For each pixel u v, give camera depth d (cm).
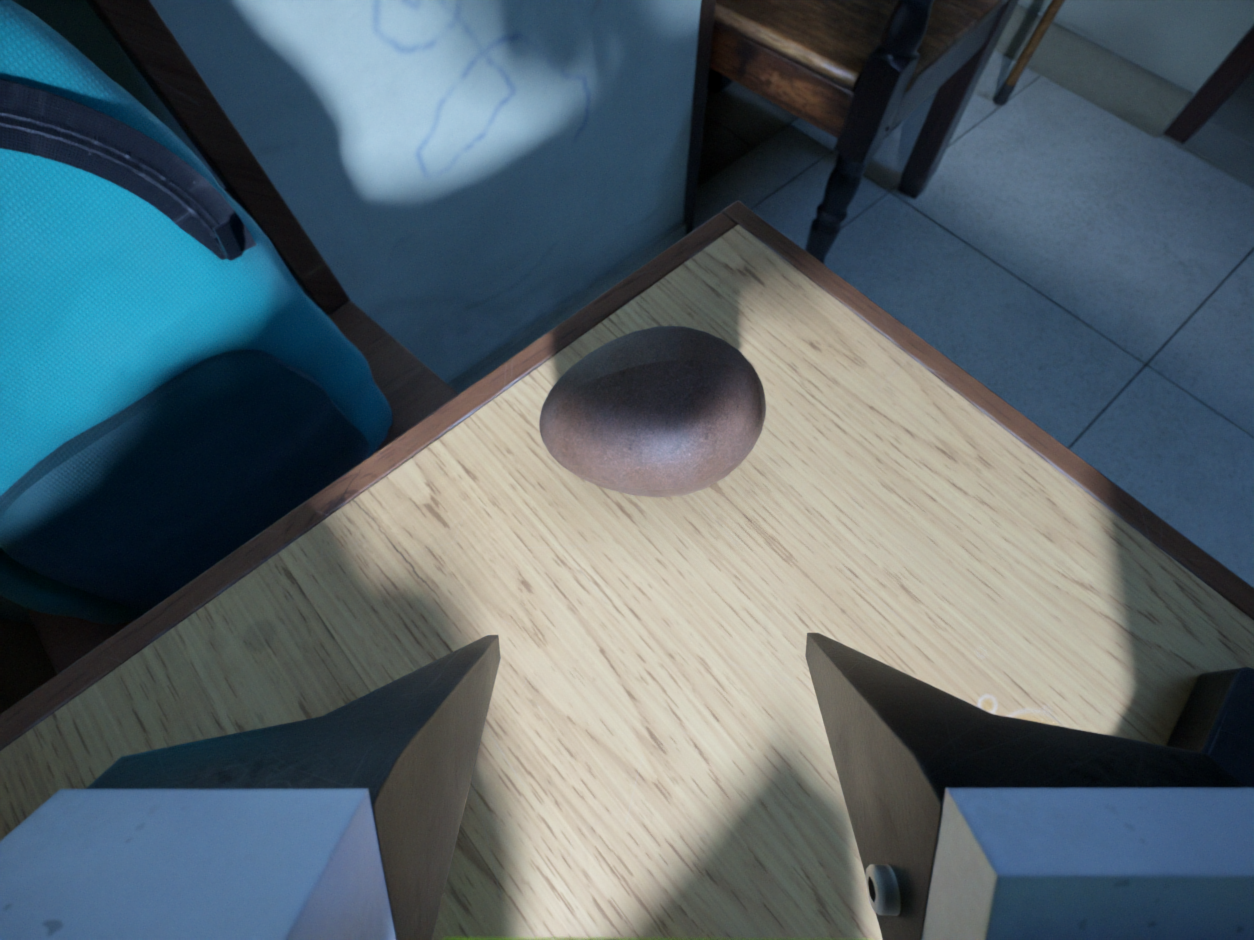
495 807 19.4
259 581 22.5
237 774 7.9
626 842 19.0
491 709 20.6
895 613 21.8
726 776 19.7
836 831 19.1
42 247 30.6
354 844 7.0
